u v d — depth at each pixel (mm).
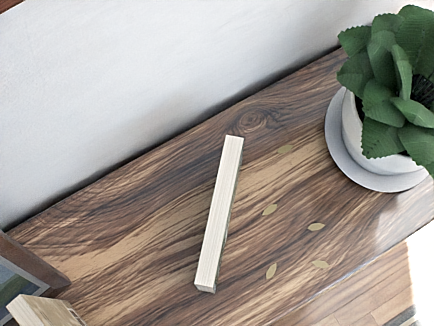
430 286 1633
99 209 776
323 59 833
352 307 1618
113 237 767
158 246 764
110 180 786
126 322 738
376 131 610
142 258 760
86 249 762
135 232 769
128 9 485
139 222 772
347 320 1609
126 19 498
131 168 791
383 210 778
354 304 1621
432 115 579
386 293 1628
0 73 461
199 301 746
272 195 782
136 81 621
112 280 752
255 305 745
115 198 780
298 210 777
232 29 633
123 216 774
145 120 736
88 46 503
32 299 585
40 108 555
